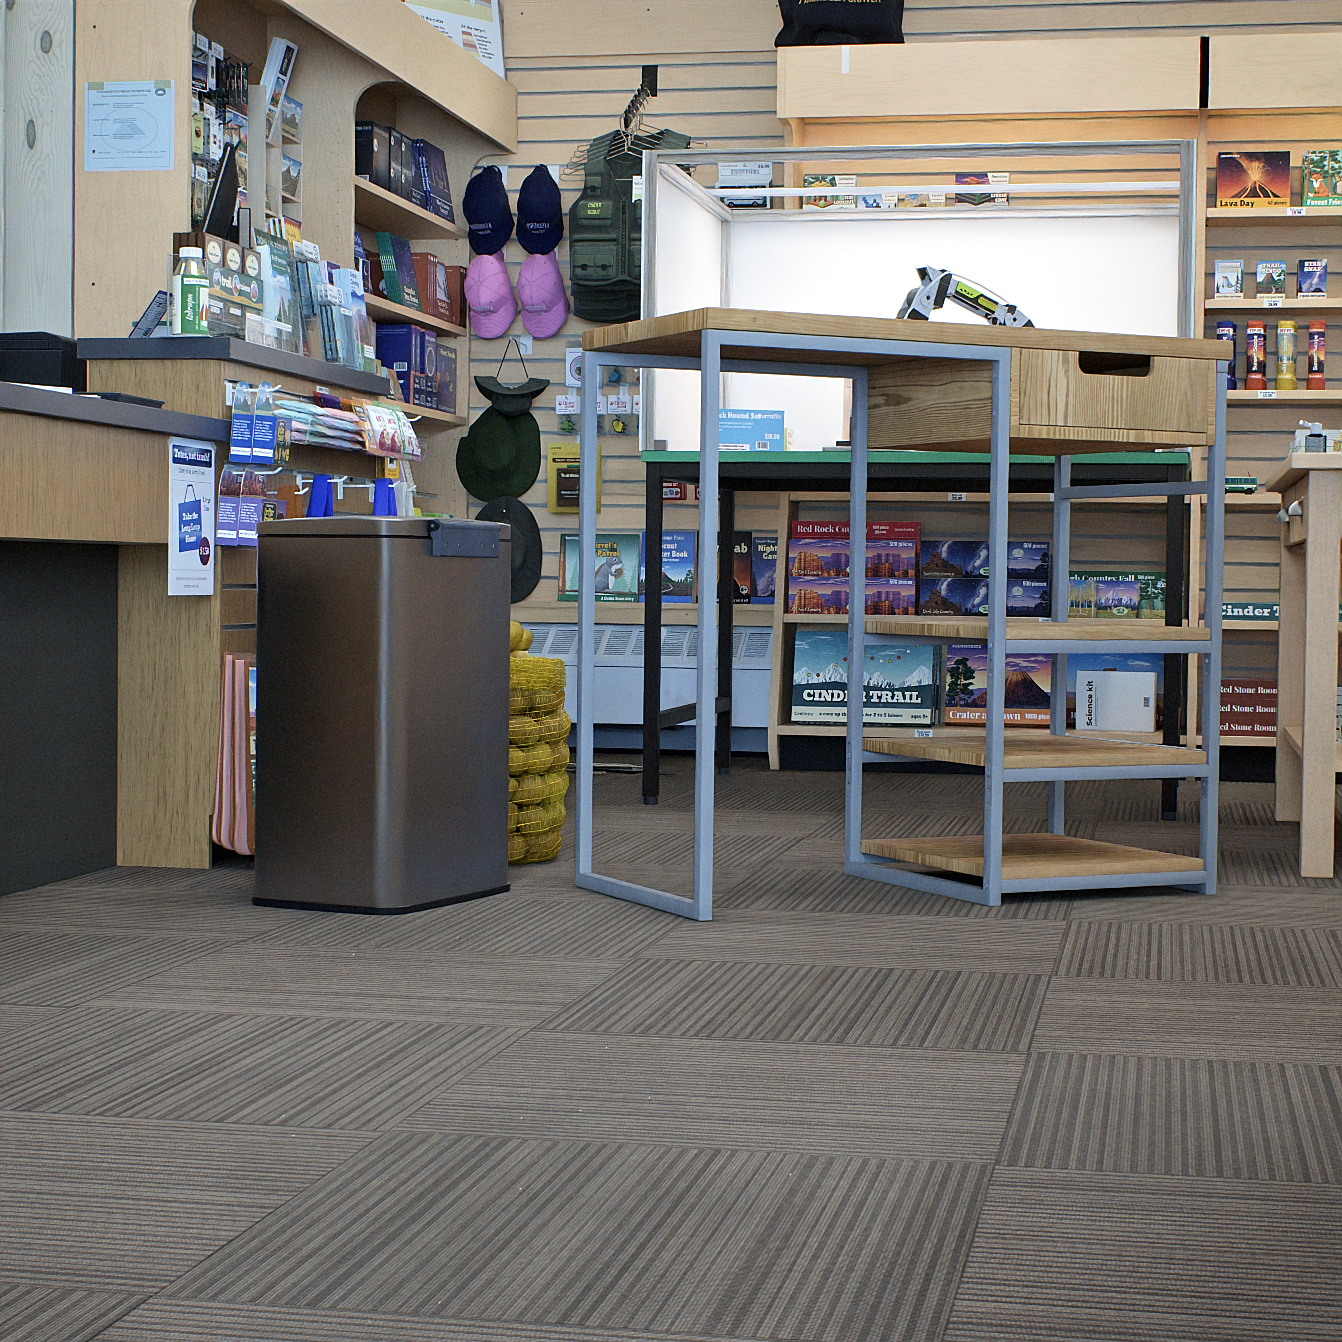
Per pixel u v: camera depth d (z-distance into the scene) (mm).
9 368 5067
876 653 7411
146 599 4788
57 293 5847
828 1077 2859
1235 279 7271
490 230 7955
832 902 4401
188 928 3981
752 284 7187
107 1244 2112
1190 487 4609
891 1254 2113
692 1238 2156
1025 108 7181
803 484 7131
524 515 8114
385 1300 1961
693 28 7985
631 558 8065
